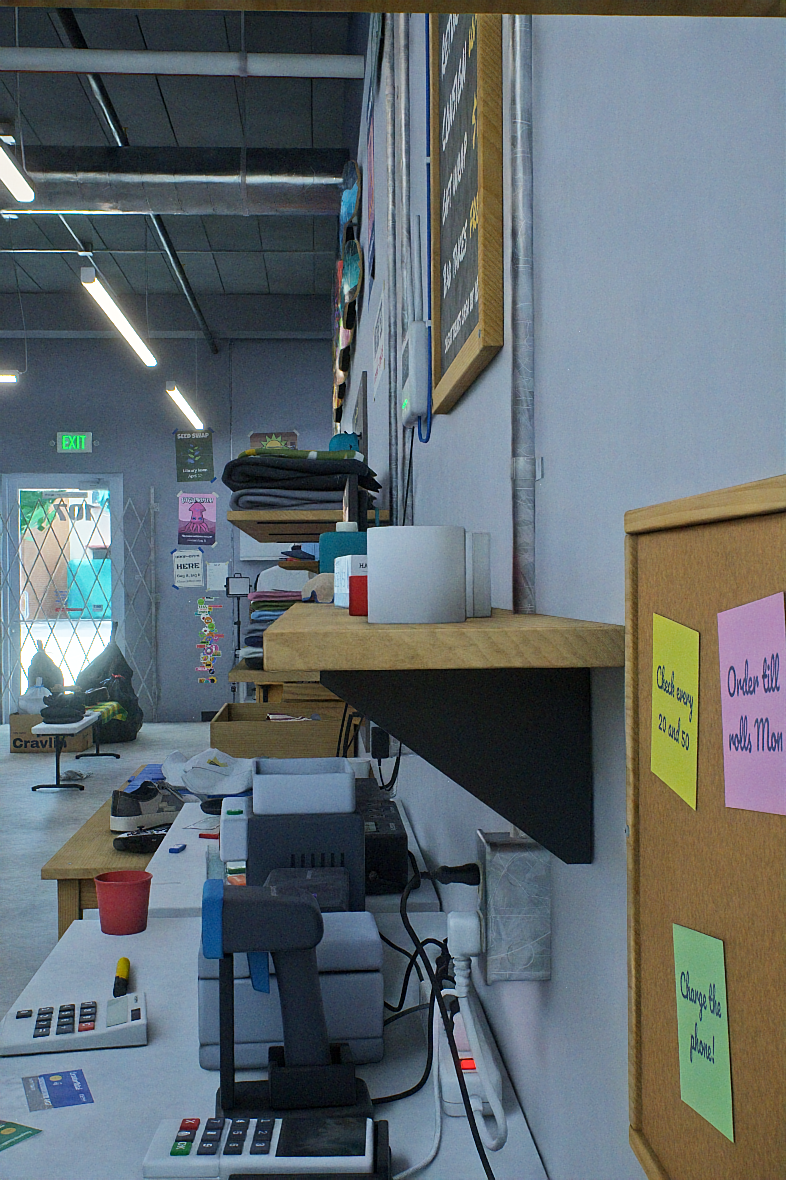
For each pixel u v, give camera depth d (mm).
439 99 1706
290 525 3093
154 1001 1441
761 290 515
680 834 596
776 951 472
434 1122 1112
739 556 509
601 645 722
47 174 6261
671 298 644
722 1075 536
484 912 999
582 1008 881
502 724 832
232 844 1612
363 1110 1101
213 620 13144
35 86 7162
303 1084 1103
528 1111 1116
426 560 797
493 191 1212
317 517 2828
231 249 10666
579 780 835
